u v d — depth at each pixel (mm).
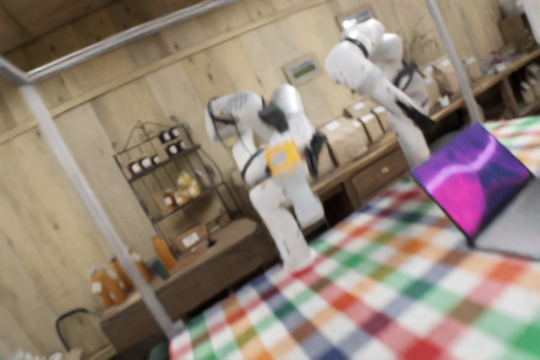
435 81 3004
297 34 3024
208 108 955
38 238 2396
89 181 2508
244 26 2848
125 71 2573
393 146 2449
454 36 3642
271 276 1076
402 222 978
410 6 3435
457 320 537
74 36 2444
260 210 1013
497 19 3891
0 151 2301
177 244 2374
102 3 2456
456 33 3653
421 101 1174
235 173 2770
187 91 2728
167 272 1991
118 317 1814
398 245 869
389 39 1008
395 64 1080
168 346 2271
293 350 680
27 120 2356
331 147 2499
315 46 3082
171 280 1925
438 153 800
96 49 917
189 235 2427
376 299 706
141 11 2596
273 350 712
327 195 2317
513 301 508
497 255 631
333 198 2693
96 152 2519
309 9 3058
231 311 978
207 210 2799
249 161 1053
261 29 2915
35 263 2390
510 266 584
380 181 2434
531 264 558
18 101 2332
